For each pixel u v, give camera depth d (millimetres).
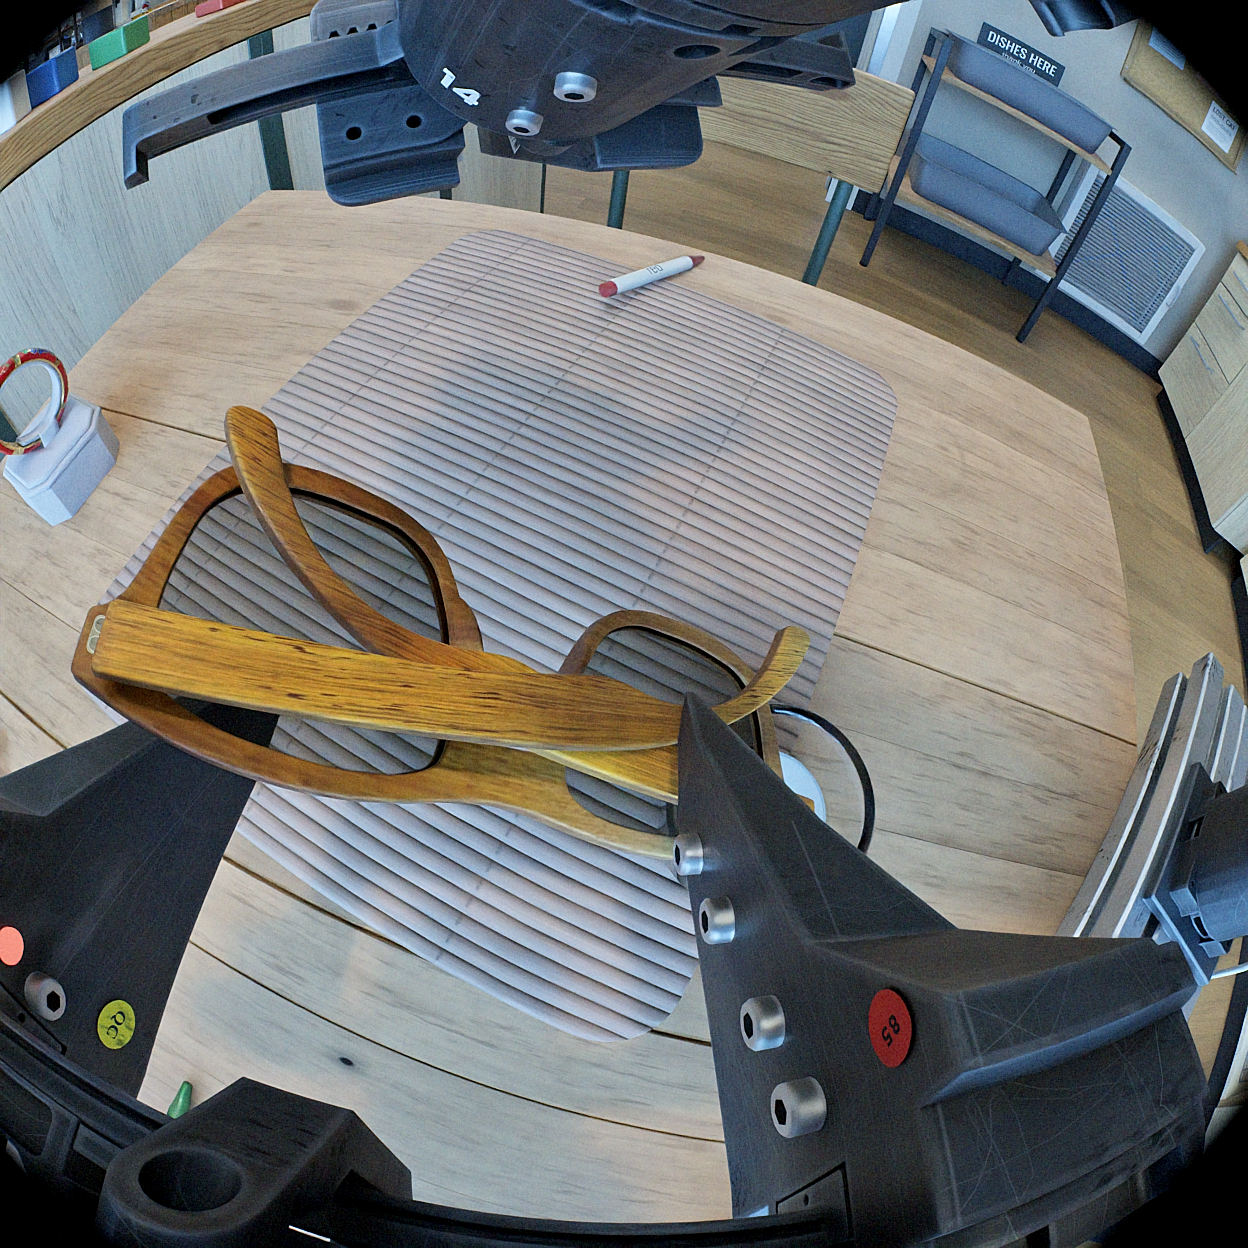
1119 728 230
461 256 320
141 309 299
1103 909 175
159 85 302
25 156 217
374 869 180
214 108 74
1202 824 151
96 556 221
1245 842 122
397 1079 153
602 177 1798
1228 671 1176
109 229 359
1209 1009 740
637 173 1837
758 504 256
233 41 338
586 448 260
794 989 52
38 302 322
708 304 316
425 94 94
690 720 96
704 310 313
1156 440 1584
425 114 96
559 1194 139
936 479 282
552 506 245
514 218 352
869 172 560
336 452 249
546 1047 164
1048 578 264
